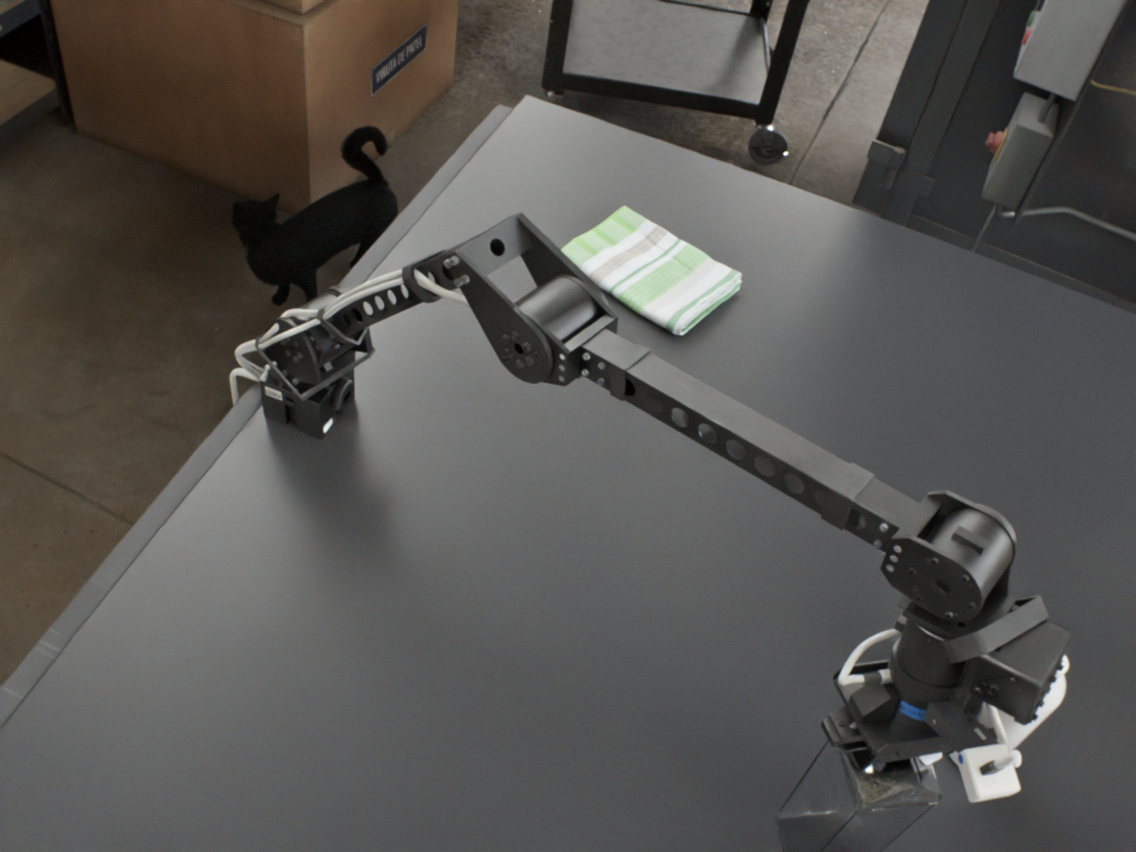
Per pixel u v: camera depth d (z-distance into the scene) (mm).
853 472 808
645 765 1104
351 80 2632
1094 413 1540
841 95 3507
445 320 1488
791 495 831
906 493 1391
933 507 787
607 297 1561
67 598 1970
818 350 1546
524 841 1036
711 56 3170
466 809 1049
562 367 908
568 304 920
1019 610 775
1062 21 1596
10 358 2328
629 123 3225
